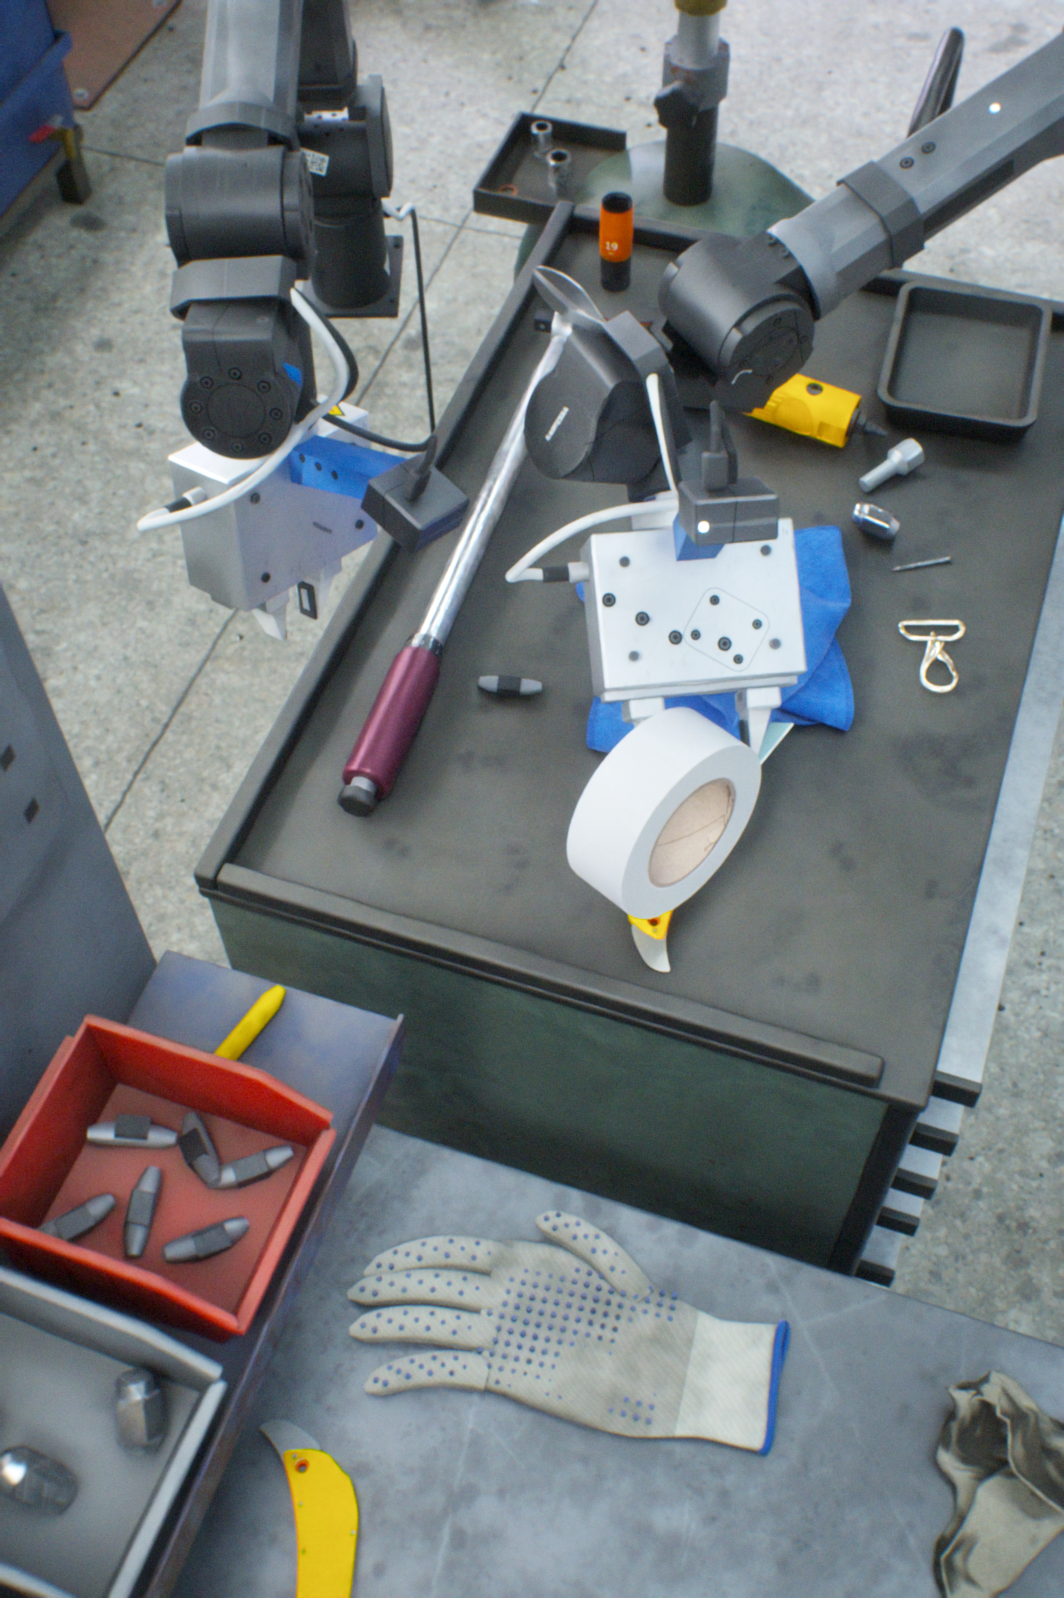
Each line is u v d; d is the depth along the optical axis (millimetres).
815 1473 926
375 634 1169
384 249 1343
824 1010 996
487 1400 951
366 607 1174
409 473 905
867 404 1296
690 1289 986
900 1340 967
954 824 1071
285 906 1029
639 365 859
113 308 2732
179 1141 812
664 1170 1166
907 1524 910
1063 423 1281
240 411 881
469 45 3157
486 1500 920
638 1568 899
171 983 881
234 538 960
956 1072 1015
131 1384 726
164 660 2303
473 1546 907
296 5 940
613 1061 1056
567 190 1810
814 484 1247
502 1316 963
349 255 1319
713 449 825
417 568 1204
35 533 2444
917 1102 962
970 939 1068
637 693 939
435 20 3207
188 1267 788
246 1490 925
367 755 1068
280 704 2256
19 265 2799
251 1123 823
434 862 1059
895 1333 970
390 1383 942
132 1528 722
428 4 3240
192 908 2074
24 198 2711
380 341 2677
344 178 1265
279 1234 765
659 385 862
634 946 1023
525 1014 1045
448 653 1158
